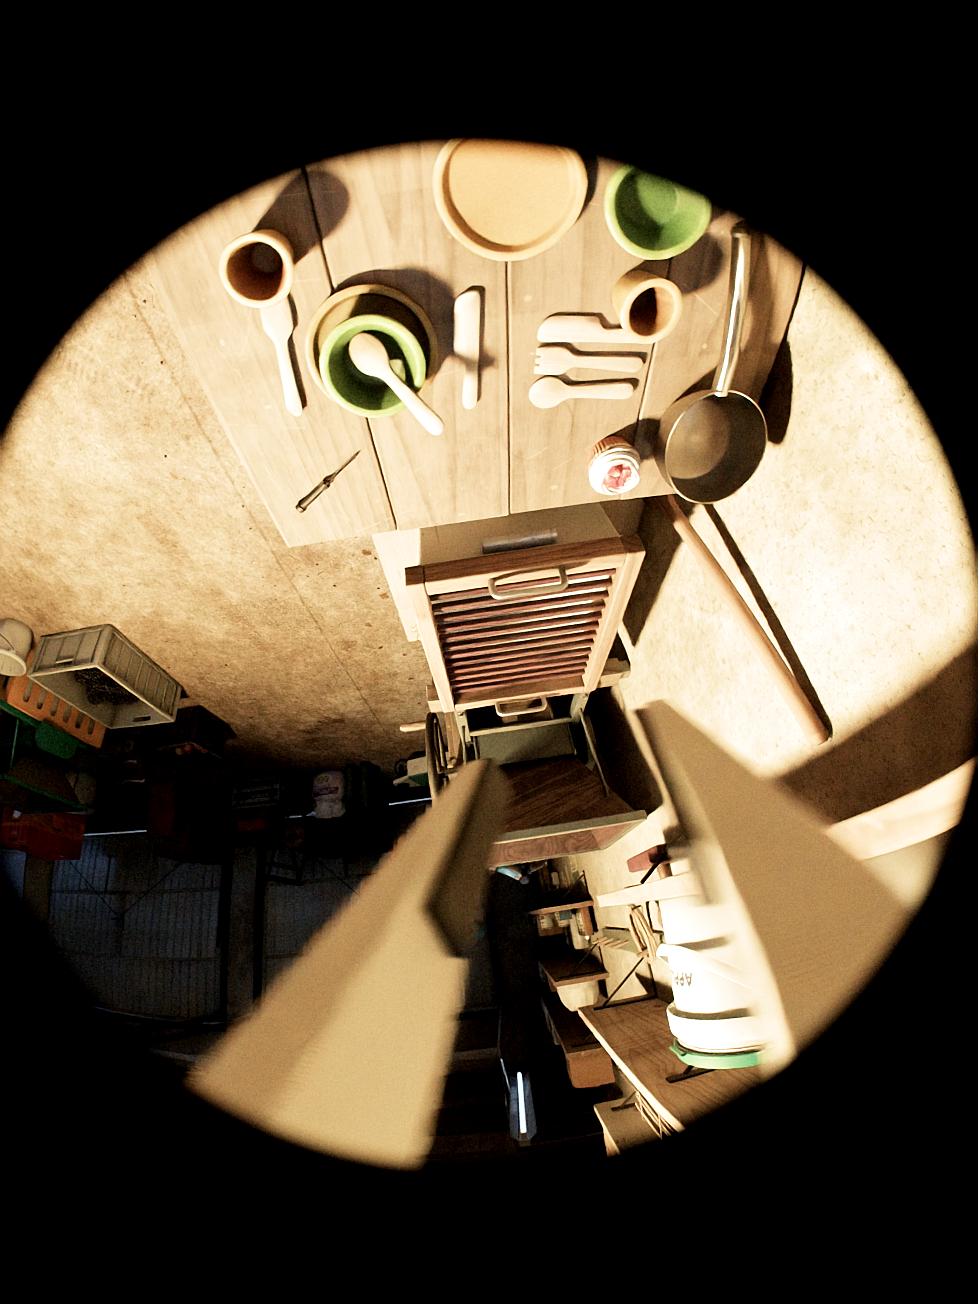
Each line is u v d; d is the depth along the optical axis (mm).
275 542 1629
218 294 354
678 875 439
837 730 487
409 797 4857
